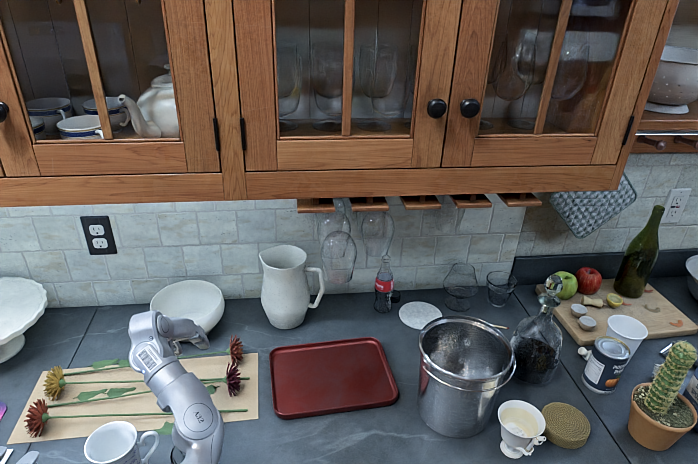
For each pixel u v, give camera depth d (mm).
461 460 964
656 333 1283
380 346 1220
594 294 1425
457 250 1404
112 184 843
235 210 1253
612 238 1459
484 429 1030
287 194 894
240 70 775
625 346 1106
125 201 862
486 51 809
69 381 1106
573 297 1409
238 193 881
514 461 965
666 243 1496
